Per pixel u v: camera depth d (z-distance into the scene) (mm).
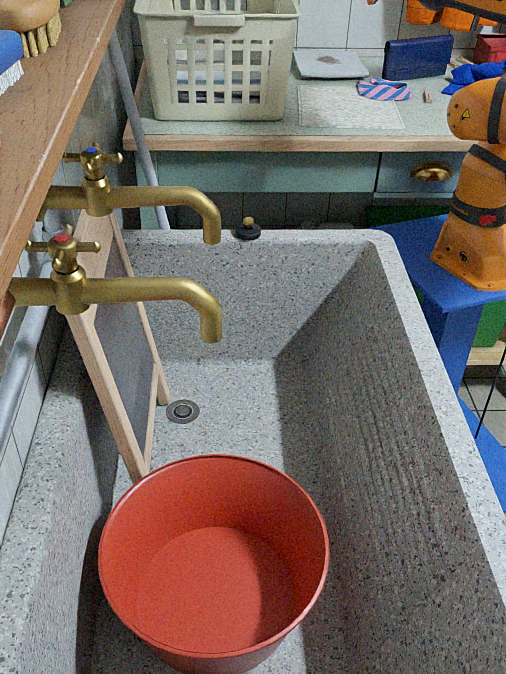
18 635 670
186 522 1097
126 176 1799
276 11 1816
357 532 1024
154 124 1576
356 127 1586
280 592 1027
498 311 1980
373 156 1604
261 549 1084
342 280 1324
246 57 1498
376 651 901
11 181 423
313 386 1362
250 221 1251
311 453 1249
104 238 1016
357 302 1259
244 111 1584
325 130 1573
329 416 1237
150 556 1063
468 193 1399
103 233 1014
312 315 1375
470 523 786
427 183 1652
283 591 1029
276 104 1577
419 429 938
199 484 1075
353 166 1617
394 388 1027
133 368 1092
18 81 564
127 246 1256
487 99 1235
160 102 1558
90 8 750
